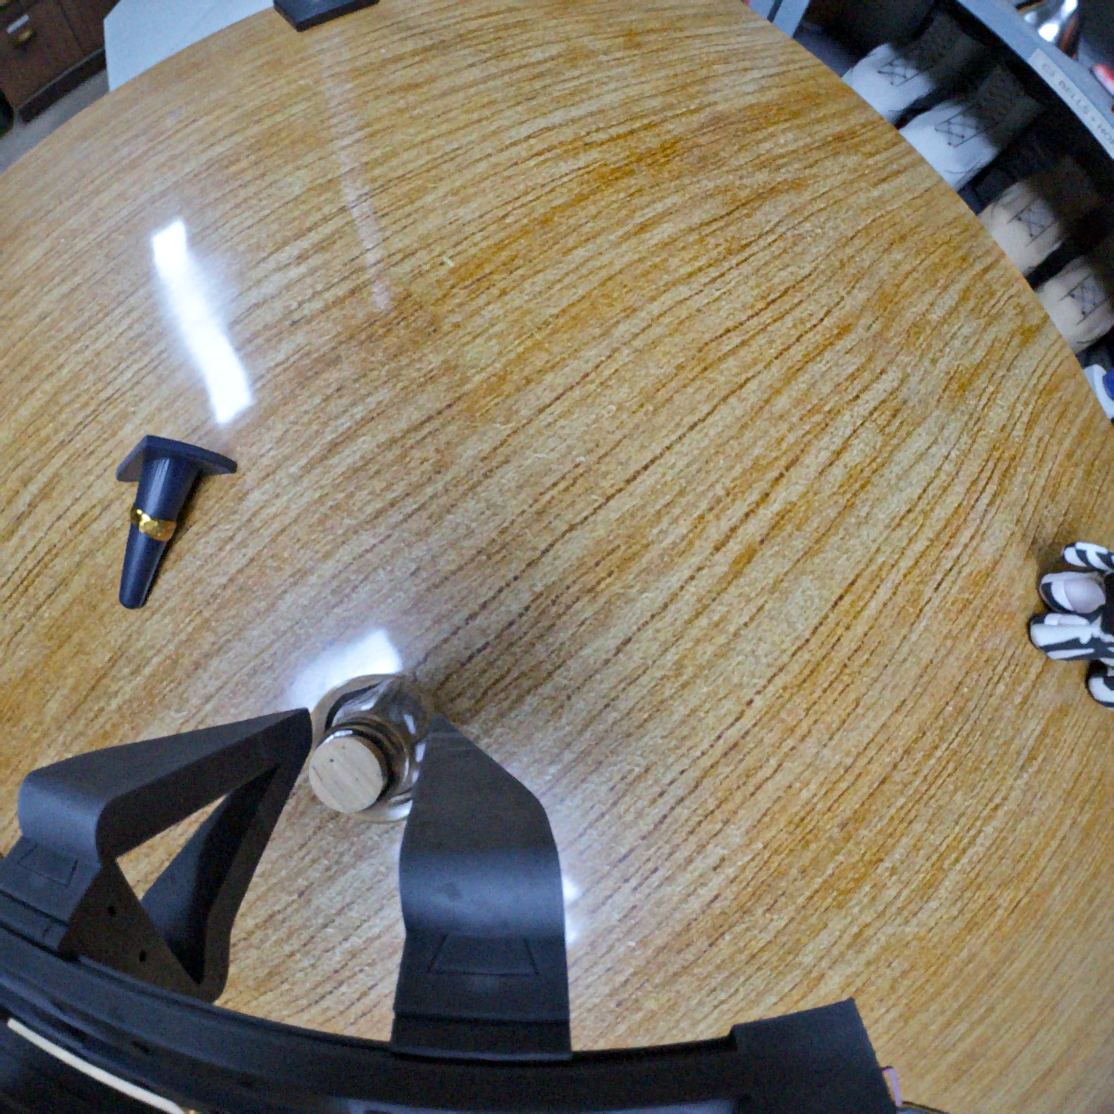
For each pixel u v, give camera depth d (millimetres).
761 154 280
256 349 229
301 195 245
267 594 212
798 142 286
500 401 235
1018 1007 206
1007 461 262
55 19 814
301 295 235
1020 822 227
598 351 244
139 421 218
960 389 265
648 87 282
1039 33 287
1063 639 219
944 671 236
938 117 555
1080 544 206
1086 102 272
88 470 211
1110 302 506
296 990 183
